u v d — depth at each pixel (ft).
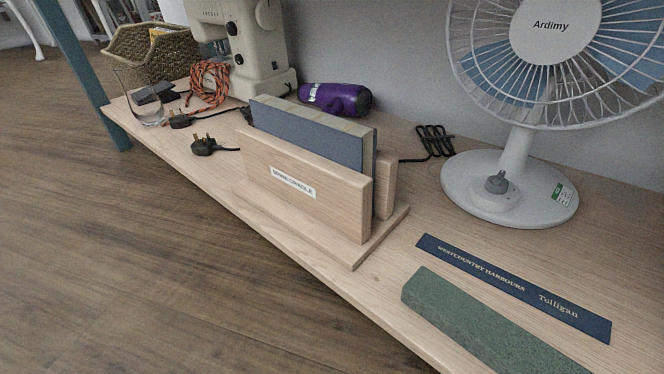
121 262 2.101
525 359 0.910
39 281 2.011
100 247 2.226
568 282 1.213
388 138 2.223
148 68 3.530
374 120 2.472
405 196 1.691
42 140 3.718
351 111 2.372
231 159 2.111
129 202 2.635
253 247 2.143
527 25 1.070
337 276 1.297
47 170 3.143
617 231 1.407
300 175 1.400
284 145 1.436
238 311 1.758
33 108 4.628
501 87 1.245
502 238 1.412
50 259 2.160
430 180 1.794
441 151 1.998
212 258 2.084
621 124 1.646
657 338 1.028
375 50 2.454
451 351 1.031
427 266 1.312
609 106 1.644
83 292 1.922
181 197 2.650
